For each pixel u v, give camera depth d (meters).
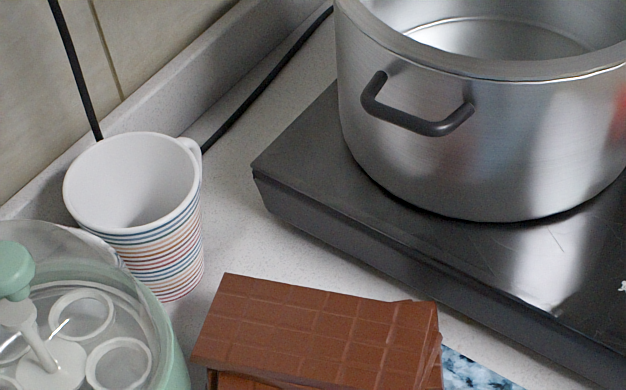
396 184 0.598
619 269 0.575
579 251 0.584
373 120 0.568
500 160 0.542
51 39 0.594
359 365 0.555
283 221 0.683
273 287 0.589
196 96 0.728
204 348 0.565
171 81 0.692
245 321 0.576
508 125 0.517
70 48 0.546
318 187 0.623
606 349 0.550
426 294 0.627
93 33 0.624
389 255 0.614
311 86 0.765
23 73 0.588
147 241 0.564
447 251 0.588
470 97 0.503
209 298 0.646
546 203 0.581
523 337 0.591
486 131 0.523
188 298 0.647
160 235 0.564
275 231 0.678
